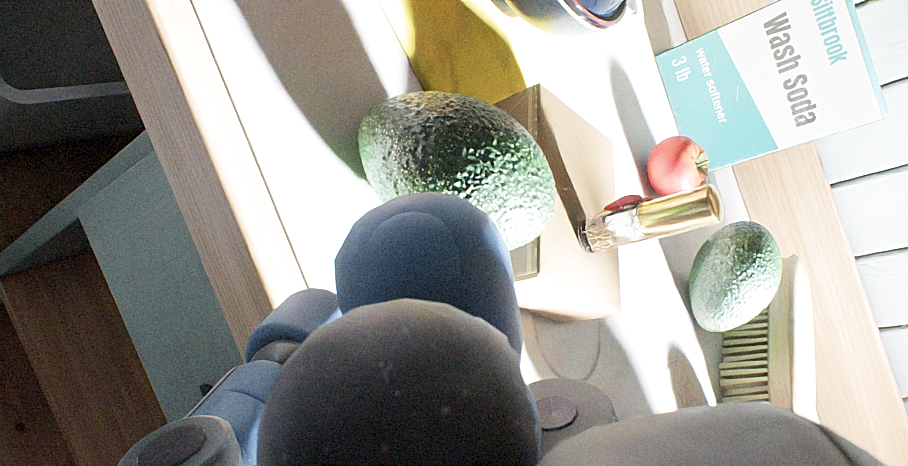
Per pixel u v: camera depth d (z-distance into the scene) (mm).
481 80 402
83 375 628
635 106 580
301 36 301
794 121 579
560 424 101
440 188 264
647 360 482
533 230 283
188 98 251
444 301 76
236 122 263
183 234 335
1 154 892
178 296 358
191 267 340
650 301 509
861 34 560
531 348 377
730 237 524
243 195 257
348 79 317
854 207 702
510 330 86
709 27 720
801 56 565
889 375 714
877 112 539
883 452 741
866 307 708
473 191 263
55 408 608
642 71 613
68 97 717
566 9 384
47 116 795
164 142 269
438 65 372
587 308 370
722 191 707
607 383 432
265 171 269
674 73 636
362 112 319
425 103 277
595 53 543
